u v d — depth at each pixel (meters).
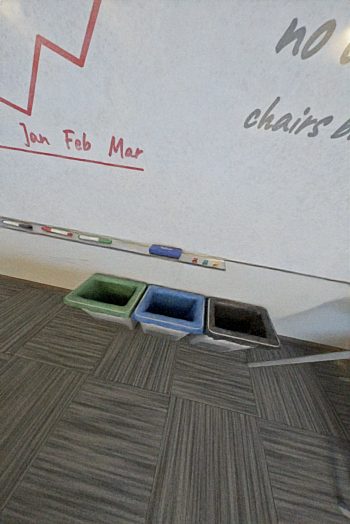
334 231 0.372
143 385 0.761
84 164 0.361
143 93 0.249
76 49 0.227
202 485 0.537
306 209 0.344
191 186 0.353
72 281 1.011
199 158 0.306
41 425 0.606
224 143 0.280
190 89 0.236
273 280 0.588
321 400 0.808
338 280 0.498
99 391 0.719
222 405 0.735
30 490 0.487
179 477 0.545
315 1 0.168
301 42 0.188
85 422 0.629
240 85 0.223
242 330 0.823
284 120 0.243
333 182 0.294
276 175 0.304
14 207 0.529
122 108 0.269
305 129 0.246
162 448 0.597
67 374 0.758
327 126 0.239
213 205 0.380
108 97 0.261
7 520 0.443
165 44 0.208
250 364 0.891
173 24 0.195
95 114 0.283
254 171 0.305
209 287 0.725
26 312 1.017
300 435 0.681
